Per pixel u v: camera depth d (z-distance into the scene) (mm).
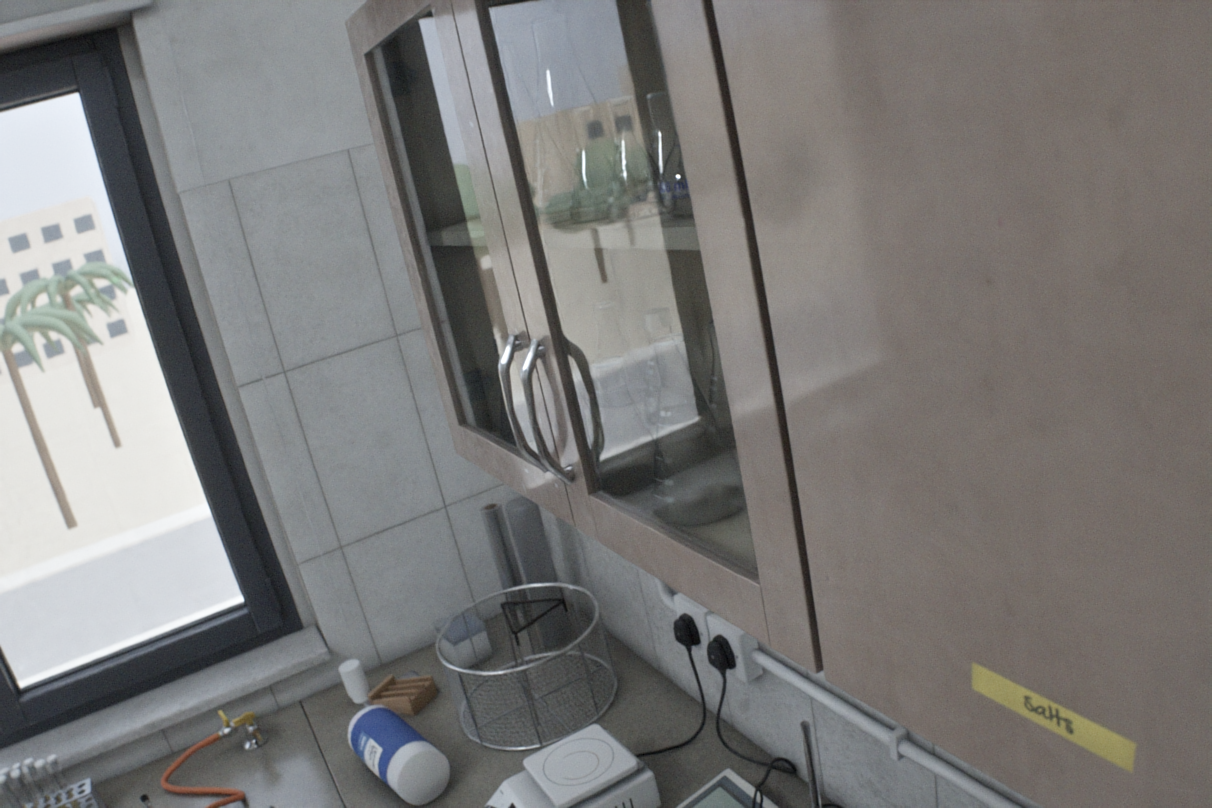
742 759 1502
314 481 1913
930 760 1080
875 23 414
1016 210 382
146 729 1789
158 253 1790
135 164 1737
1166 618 375
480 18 797
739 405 632
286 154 1771
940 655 525
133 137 1725
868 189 457
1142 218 330
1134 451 367
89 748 1735
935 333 450
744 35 498
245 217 1755
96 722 1823
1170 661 379
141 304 1803
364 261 1887
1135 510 375
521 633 1930
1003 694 485
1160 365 343
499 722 1751
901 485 510
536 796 1398
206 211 1716
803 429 576
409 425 1995
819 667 658
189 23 1634
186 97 1658
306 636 2036
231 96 1699
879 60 420
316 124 1789
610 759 1410
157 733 1826
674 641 1696
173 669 1938
